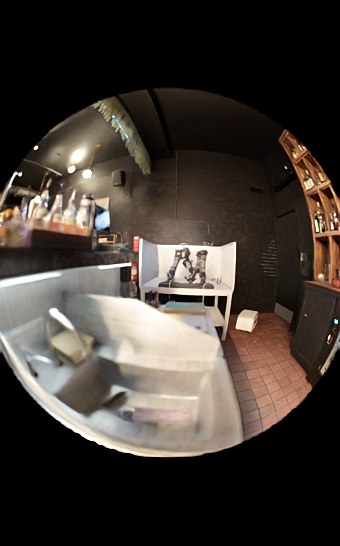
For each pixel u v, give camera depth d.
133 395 0.340
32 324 0.267
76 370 0.271
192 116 1.388
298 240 1.852
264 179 2.489
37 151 0.965
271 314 2.641
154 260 2.666
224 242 2.775
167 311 0.787
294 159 0.846
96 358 0.369
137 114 1.143
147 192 2.867
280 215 2.298
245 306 2.823
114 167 2.899
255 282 2.756
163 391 0.351
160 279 2.565
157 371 0.349
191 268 2.018
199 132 1.914
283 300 2.371
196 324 0.647
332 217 0.640
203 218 2.787
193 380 0.339
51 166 2.143
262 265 2.708
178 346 0.389
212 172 2.656
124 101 0.652
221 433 0.106
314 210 0.938
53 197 3.206
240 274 2.788
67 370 0.255
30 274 0.213
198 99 0.766
